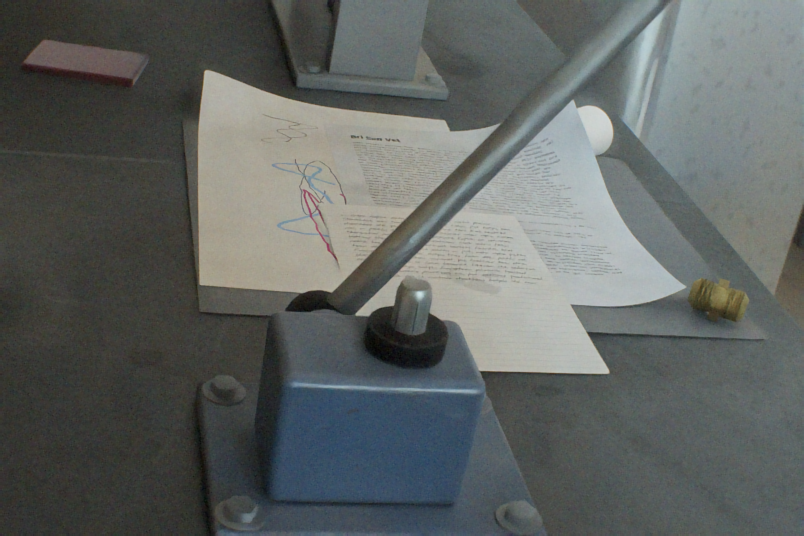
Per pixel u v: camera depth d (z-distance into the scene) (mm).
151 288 765
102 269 775
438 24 1370
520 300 824
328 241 856
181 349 711
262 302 770
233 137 987
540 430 699
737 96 2192
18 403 637
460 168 609
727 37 2097
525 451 679
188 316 744
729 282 847
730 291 841
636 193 1029
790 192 2452
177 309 748
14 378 655
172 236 829
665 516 645
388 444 578
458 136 1063
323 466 577
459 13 1425
